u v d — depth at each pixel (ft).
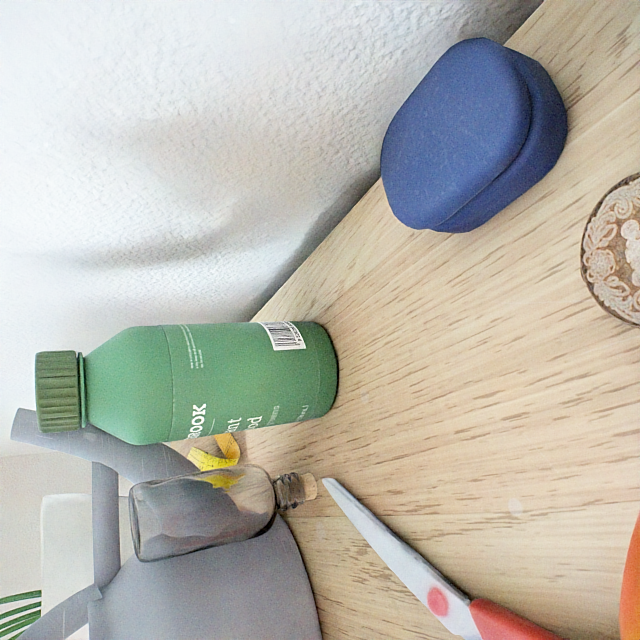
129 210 0.744
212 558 0.880
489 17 0.518
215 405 0.692
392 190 0.527
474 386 0.539
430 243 0.597
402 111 0.508
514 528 0.493
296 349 0.767
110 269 0.913
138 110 0.555
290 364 0.751
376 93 0.610
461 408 0.558
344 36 0.514
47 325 1.105
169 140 0.616
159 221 0.791
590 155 0.408
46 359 0.630
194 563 0.862
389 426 0.683
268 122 0.622
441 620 0.555
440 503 0.594
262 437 1.126
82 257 0.849
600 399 0.409
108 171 0.647
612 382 0.399
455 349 0.564
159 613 0.783
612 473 0.397
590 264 0.379
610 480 0.399
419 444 0.626
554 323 0.449
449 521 0.580
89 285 0.958
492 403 0.517
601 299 0.372
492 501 0.520
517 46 0.468
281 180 0.749
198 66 0.513
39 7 0.412
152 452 0.957
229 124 0.611
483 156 0.413
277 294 1.026
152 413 0.649
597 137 0.401
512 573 0.493
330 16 0.485
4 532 2.837
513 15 0.520
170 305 1.142
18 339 1.148
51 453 3.137
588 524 0.416
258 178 0.733
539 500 0.466
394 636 0.681
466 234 0.544
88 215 0.733
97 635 0.763
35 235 0.749
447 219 0.500
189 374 0.670
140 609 0.789
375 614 0.725
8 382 1.467
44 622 0.778
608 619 0.400
